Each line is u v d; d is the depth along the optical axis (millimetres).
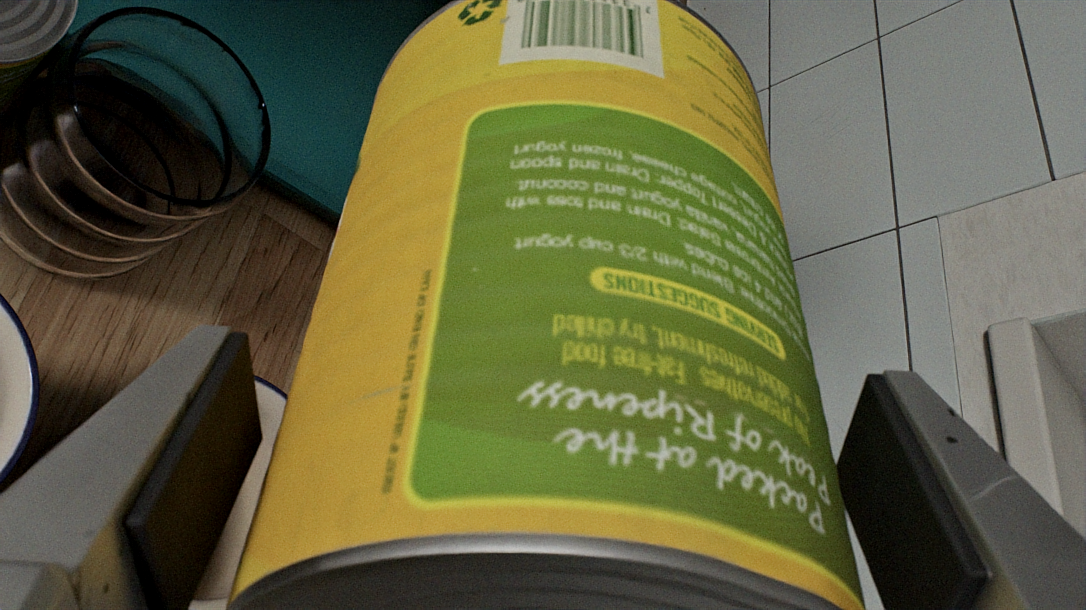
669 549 73
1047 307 502
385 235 108
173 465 79
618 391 83
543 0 133
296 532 82
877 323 569
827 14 756
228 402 93
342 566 75
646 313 91
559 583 78
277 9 481
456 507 75
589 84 118
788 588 77
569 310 90
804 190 672
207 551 89
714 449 82
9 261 343
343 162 490
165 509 78
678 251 99
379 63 533
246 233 432
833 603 81
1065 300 496
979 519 78
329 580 80
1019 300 515
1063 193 529
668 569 75
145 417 83
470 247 98
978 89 606
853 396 555
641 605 81
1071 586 71
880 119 654
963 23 645
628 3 134
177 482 80
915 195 598
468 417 82
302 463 89
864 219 618
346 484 82
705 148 117
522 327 88
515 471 77
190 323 396
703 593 79
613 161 107
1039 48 587
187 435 83
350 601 83
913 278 567
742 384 90
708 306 96
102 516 71
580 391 83
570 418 81
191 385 88
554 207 101
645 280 94
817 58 736
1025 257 526
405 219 107
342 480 83
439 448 80
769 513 81
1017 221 541
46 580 62
